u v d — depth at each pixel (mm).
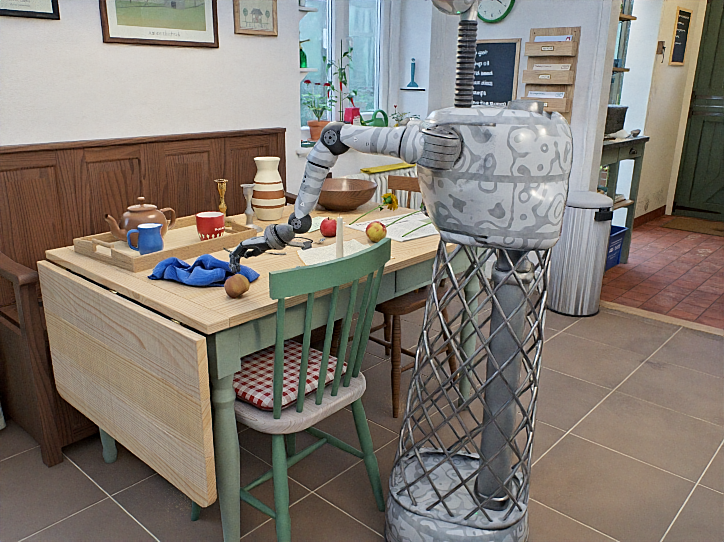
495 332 1440
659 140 5541
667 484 2048
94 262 1786
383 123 3881
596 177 3576
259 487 2005
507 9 3589
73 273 1913
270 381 1662
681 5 5217
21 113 2221
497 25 3693
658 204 5921
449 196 1382
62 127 2335
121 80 2464
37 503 1916
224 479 1579
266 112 3029
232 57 2820
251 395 1601
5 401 2302
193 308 1449
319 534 1804
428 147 1258
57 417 2082
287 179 3222
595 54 3335
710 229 5510
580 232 3328
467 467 1817
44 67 2245
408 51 3977
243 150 2929
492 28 3718
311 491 1992
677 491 2014
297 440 2264
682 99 5780
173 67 2617
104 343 1677
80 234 2427
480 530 1574
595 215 3283
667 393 2640
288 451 2126
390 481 1723
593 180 3553
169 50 2587
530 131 1295
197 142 2727
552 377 2767
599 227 3316
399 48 4019
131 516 1869
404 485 1734
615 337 3203
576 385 2698
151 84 2561
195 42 2649
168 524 1835
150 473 2067
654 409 2511
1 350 2194
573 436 2314
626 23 6291
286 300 1522
